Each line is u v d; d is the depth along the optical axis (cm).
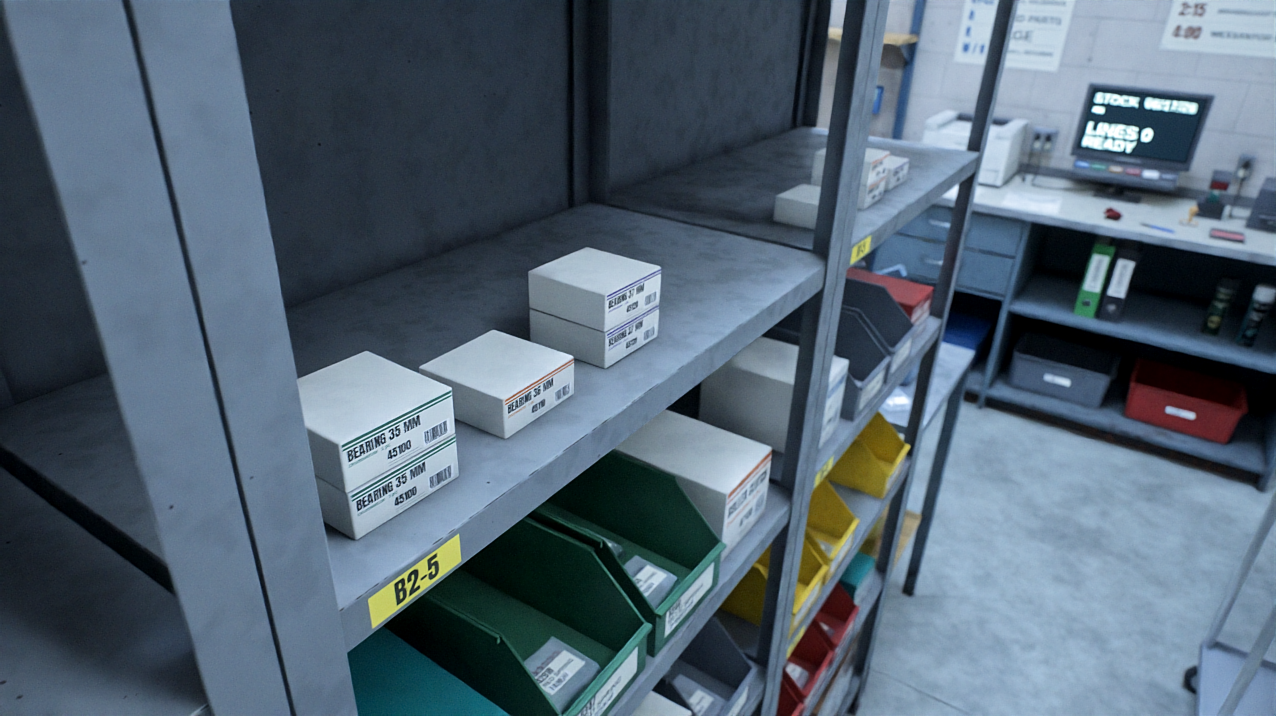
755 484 102.6
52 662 39.6
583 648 86.3
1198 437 339.2
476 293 83.3
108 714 37.1
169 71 28.2
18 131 57.2
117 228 28.2
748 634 136.0
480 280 86.6
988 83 149.9
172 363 31.3
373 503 48.5
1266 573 278.7
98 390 63.1
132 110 27.6
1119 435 349.4
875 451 183.7
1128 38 346.7
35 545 47.0
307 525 39.2
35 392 62.8
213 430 33.5
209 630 36.1
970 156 151.0
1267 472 317.9
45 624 41.7
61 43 25.3
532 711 73.4
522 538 87.5
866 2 82.0
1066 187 366.9
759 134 158.5
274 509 37.3
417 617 78.5
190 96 29.1
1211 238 304.3
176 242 30.1
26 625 41.6
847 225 96.6
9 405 60.7
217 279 31.9
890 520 196.3
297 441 37.3
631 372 68.9
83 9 25.6
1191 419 337.3
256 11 69.0
